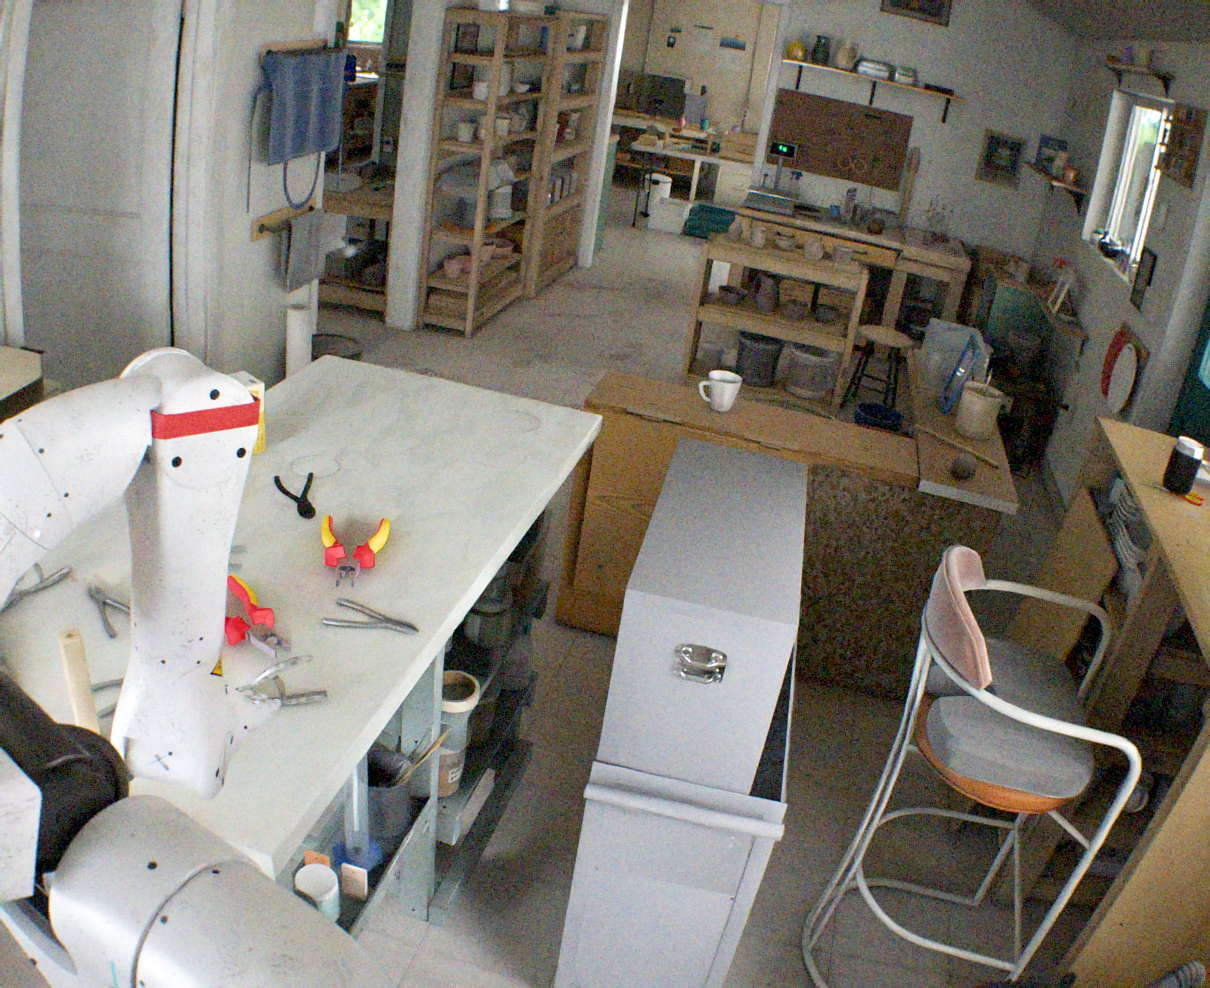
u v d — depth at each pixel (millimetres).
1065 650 2337
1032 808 1761
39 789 402
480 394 2144
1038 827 2304
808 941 2261
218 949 393
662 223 8680
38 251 3532
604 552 3107
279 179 3801
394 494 1712
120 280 3517
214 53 3085
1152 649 2026
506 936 2194
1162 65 3812
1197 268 3373
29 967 1808
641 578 1543
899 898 2435
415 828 1774
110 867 414
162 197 3316
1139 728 2217
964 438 3143
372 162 5992
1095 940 1722
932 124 6207
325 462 1780
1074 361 4873
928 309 6331
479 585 1536
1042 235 6172
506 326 5868
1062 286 4934
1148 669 2089
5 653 1182
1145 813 2334
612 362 5565
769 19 9908
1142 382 3693
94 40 3083
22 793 387
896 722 3090
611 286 6919
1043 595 2010
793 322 5048
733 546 1670
